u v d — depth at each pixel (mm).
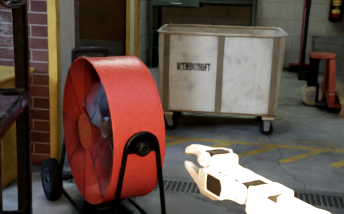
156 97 2326
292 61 7232
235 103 4013
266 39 3875
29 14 3137
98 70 2306
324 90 5153
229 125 4355
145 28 6862
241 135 4087
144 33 6824
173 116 4580
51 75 3190
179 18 7355
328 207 2843
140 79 2345
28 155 2158
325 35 7096
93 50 2672
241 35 3875
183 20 7352
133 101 2274
